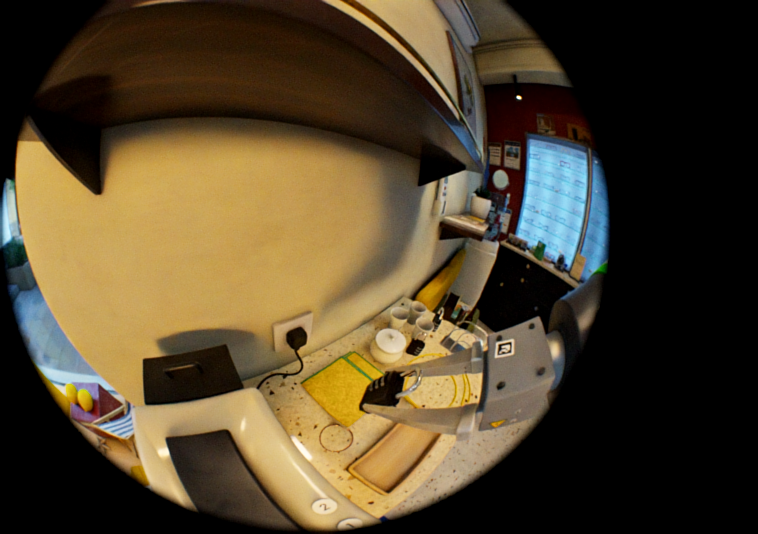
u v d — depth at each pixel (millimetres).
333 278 352
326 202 287
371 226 370
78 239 104
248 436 82
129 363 162
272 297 286
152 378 115
